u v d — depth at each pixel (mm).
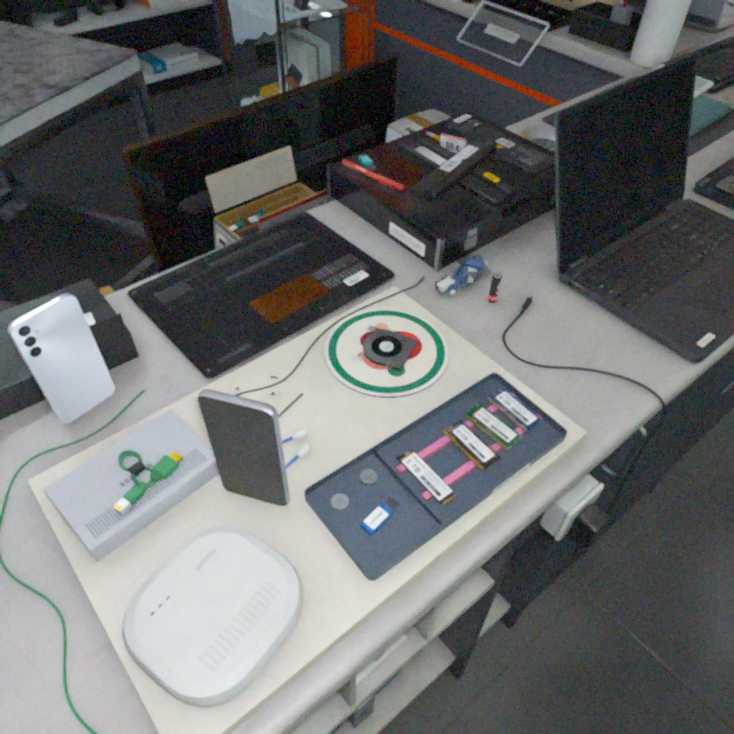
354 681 803
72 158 2993
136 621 552
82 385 750
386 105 2259
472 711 1361
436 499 667
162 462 662
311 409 762
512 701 1376
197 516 659
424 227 958
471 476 696
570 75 1763
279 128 1985
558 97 1826
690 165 1228
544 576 1330
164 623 551
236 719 527
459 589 1006
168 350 853
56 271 2395
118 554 628
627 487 1359
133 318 896
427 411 762
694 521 1692
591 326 900
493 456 705
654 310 900
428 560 628
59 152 3031
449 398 777
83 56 1843
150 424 708
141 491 637
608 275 956
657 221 1059
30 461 725
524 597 1347
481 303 931
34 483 683
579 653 1449
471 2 1890
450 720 1348
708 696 1389
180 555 595
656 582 1571
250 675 530
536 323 902
